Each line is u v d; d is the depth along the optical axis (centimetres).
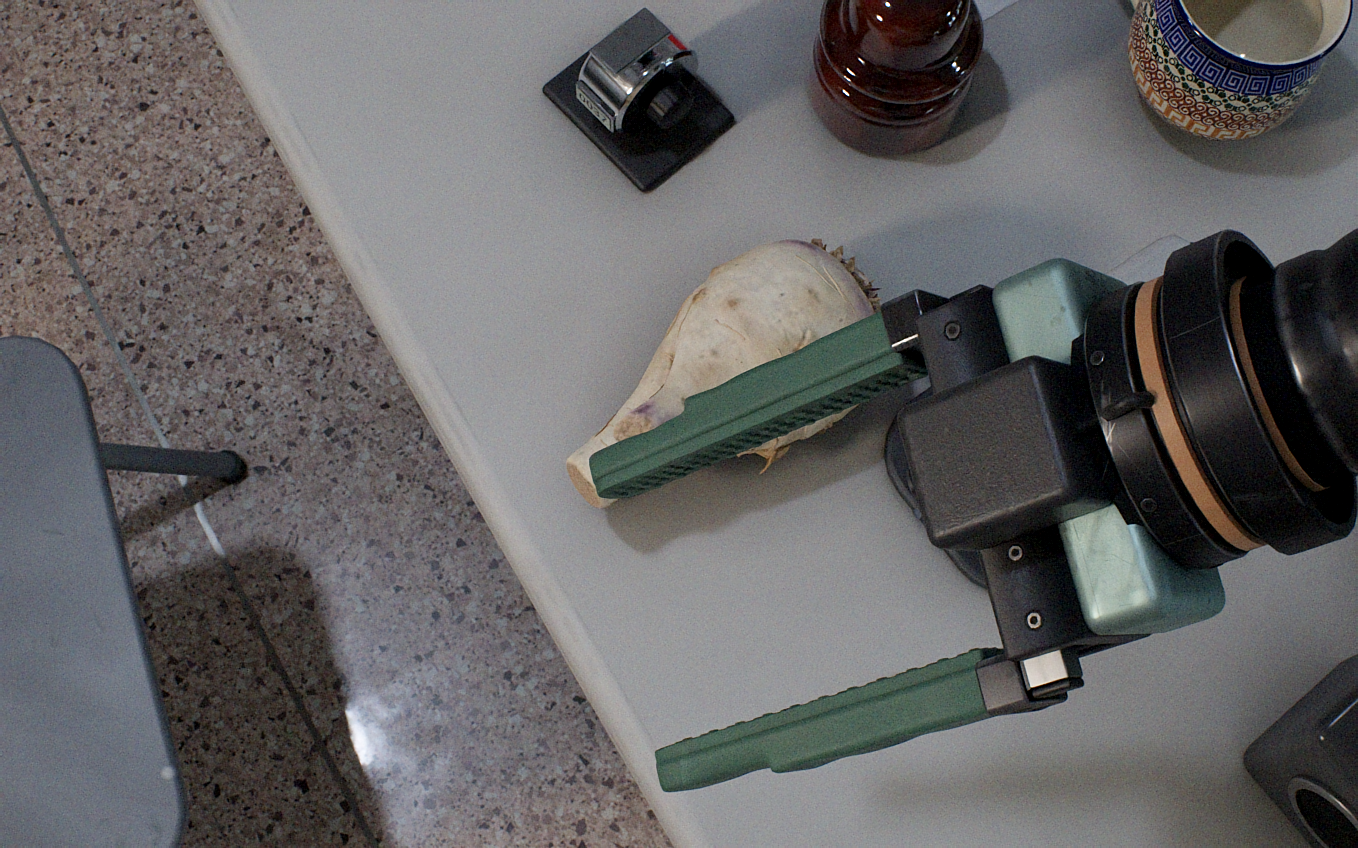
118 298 159.4
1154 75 80.0
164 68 166.8
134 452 142.3
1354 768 65.9
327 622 150.7
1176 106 80.1
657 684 75.8
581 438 79.1
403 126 83.6
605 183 83.0
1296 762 69.2
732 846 73.7
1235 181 83.8
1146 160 84.0
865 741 40.5
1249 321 35.0
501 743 147.9
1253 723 75.7
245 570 151.9
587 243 82.0
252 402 156.6
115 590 105.2
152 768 101.9
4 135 164.3
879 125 80.8
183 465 147.3
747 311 71.2
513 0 85.9
